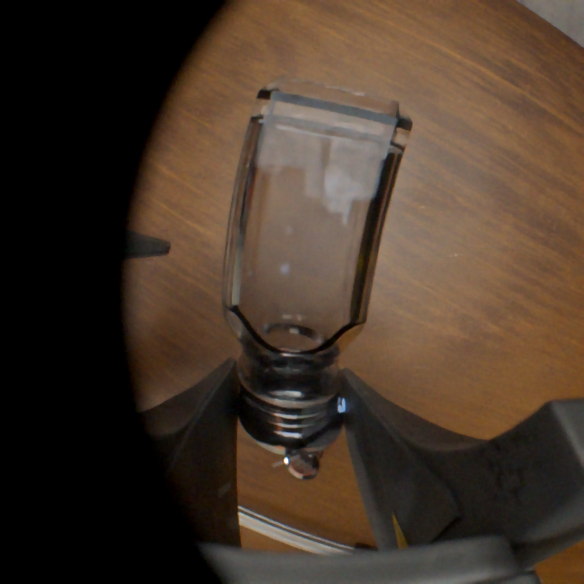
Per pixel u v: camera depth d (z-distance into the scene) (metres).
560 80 0.495
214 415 0.062
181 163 0.259
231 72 0.275
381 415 0.083
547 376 0.526
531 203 0.493
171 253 0.266
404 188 0.412
